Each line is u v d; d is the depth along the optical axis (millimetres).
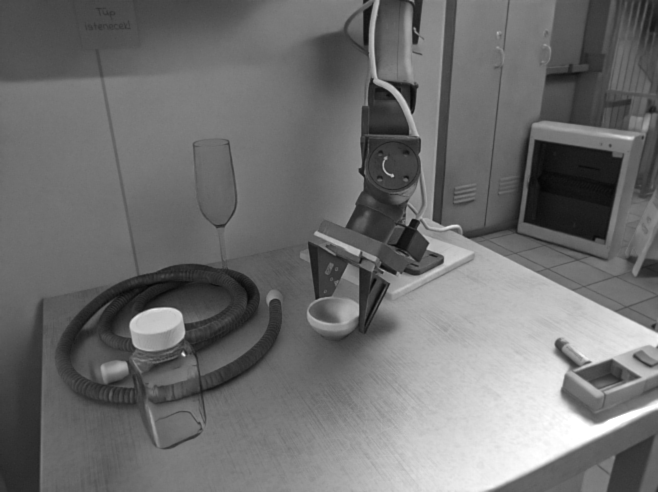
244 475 463
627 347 626
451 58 2354
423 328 675
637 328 663
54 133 725
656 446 621
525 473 459
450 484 449
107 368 574
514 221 2942
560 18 3316
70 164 748
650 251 2322
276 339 660
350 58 882
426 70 956
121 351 644
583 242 2602
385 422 520
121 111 753
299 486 451
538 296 745
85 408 549
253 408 543
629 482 657
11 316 785
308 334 669
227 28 778
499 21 2385
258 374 595
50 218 762
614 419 516
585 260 2549
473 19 2320
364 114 643
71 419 535
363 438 501
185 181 831
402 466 468
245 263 871
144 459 483
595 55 3447
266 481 456
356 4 853
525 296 746
